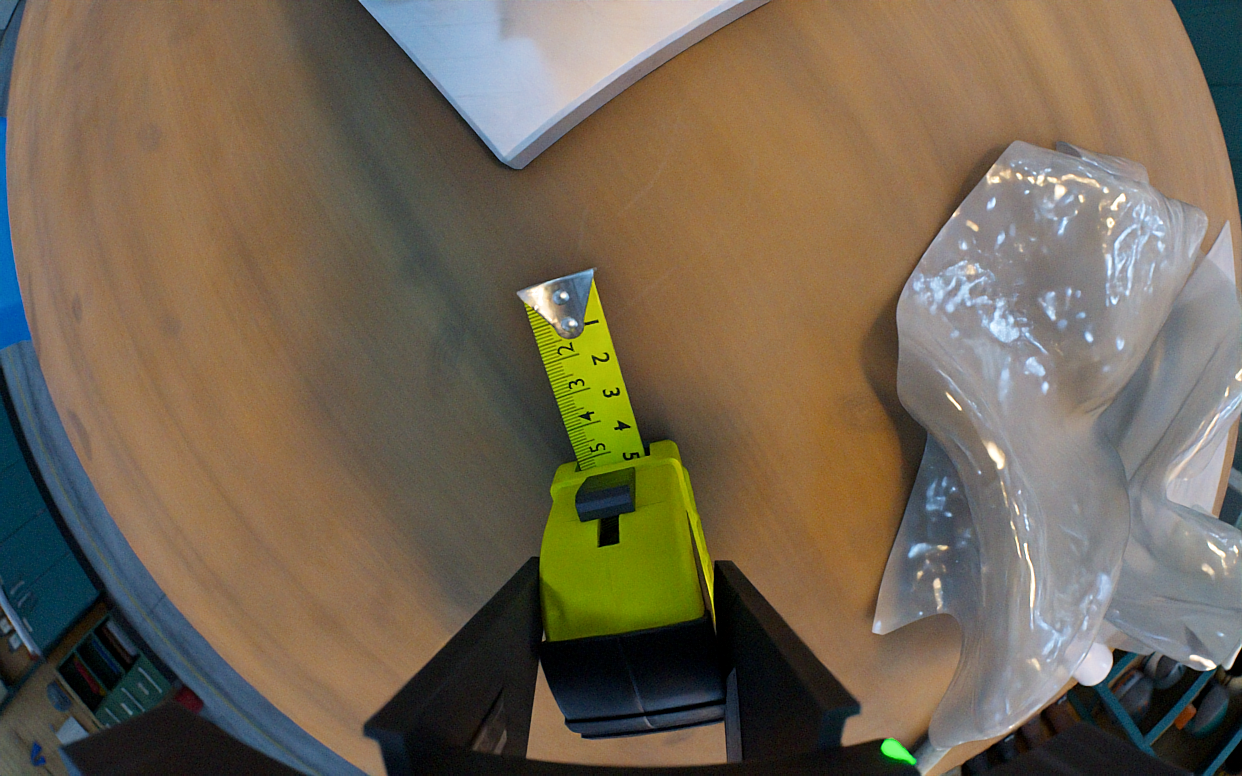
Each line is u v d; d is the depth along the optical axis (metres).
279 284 0.124
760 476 0.141
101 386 0.138
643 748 0.194
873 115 0.107
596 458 0.130
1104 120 0.095
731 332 0.127
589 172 0.115
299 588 0.166
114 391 0.139
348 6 0.096
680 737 0.190
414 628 0.168
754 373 0.131
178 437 0.144
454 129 0.111
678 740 0.191
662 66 0.105
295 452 0.143
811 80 0.105
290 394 0.136
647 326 0.127
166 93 0.097
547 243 0.121
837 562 0.152
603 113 0.110
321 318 0.128
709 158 0.113
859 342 0.127
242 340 0.130
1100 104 0.093
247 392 0.136
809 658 0.050
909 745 0.208
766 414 0.135
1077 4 0.079
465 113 0.096
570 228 0.120
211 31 0.091
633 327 0.128
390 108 0.108
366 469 0.143
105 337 0.130
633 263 0.122
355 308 0.127
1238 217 0.090
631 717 0.081
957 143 0.107
